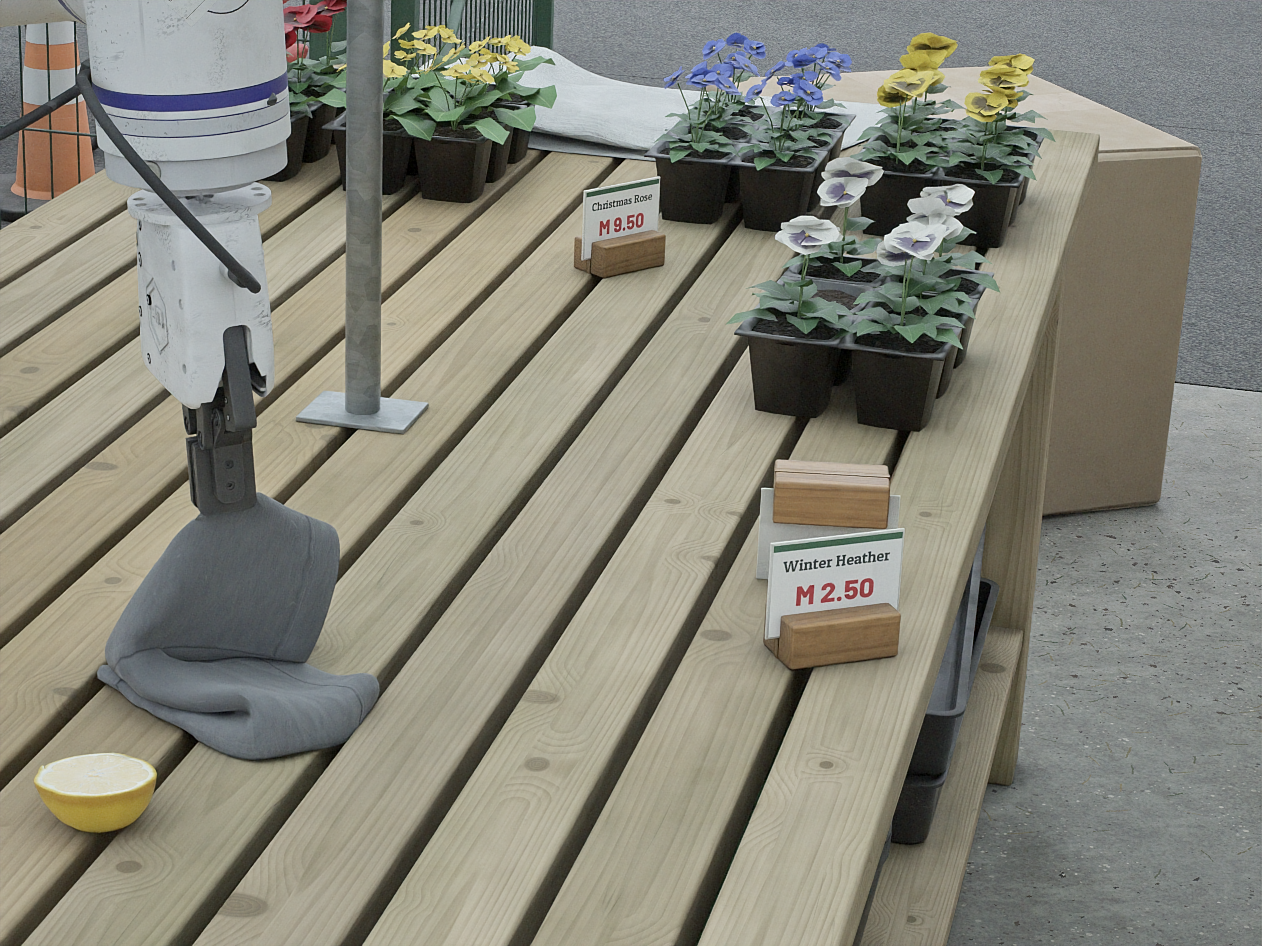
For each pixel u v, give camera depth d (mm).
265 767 1435
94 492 1789
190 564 1485
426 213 2452
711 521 1785
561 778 1437
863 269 2108
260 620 1516
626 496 1821
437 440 1906
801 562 1572
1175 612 3494
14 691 1507
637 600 1660
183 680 1477
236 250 1400
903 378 1944
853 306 2046
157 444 1877
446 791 1433
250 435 1466
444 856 1353
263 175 1399
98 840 1367
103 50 1369
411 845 1378
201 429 1456
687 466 1878
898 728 1509
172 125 1367
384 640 1590
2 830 1359
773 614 1577
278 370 2032
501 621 1622
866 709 1530
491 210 2469
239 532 1496
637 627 1622
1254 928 2749
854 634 1580
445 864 1346
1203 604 3522
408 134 2466
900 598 1678
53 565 1674
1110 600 3523
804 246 1943
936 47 2568
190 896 1306
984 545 2930
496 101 2600
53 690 1510
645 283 2277
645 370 2066
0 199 5013
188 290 1396
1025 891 2803
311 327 2132
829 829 1396
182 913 1291
